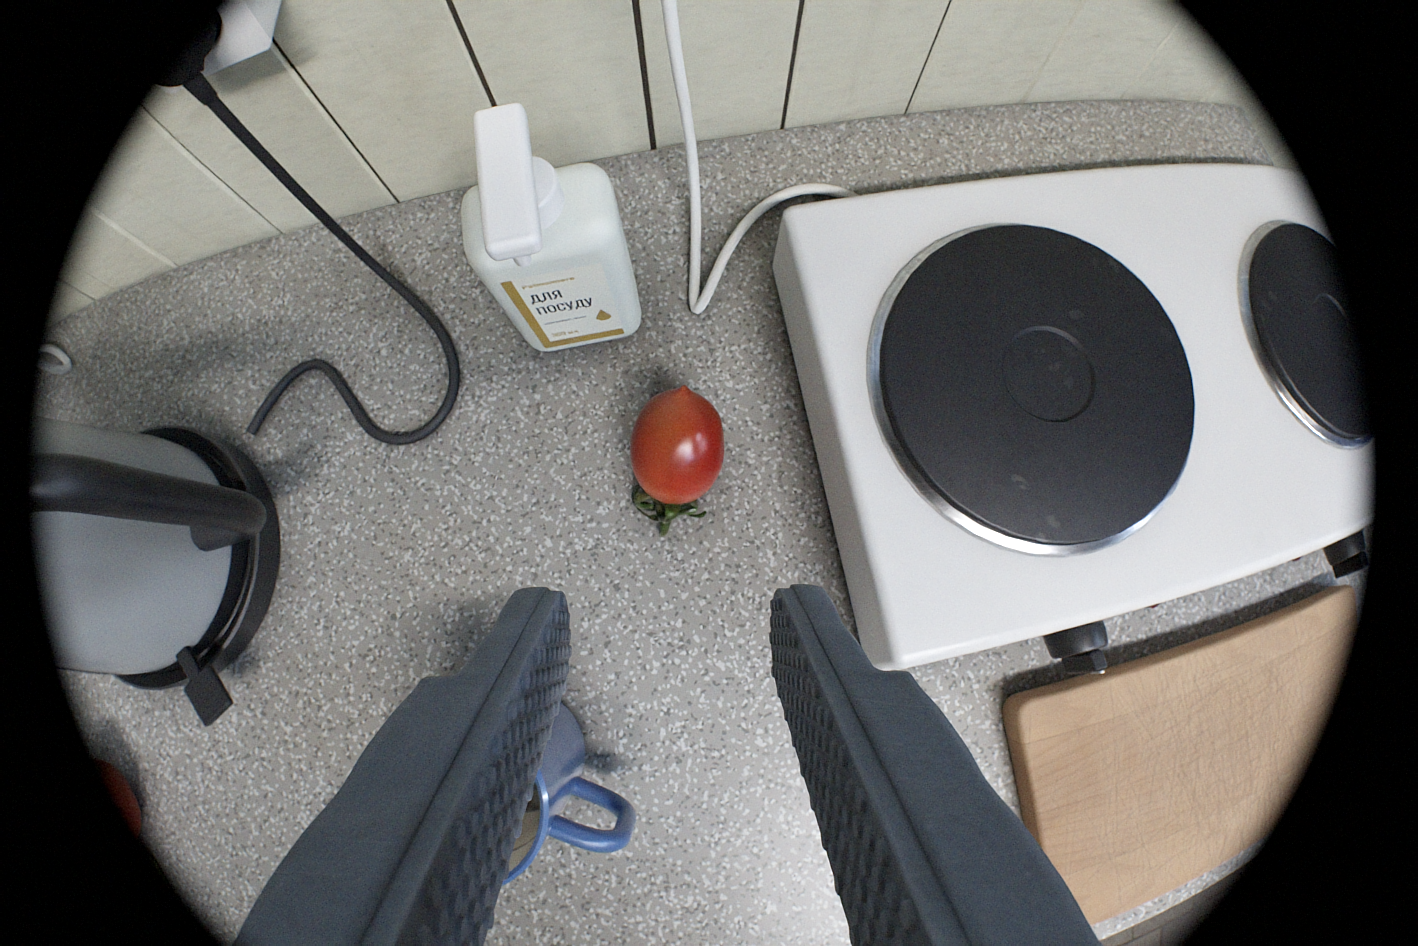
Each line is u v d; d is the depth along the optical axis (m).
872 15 0.336
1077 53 0.381
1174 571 0.284
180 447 0.338
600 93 0.364
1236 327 0.309
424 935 0.051
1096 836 0.309
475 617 0.358
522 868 0.244
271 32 0.229
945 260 0.306
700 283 0.397
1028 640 0.352
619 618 0.357
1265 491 0.291
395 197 0.421
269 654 0.355
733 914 0.325
